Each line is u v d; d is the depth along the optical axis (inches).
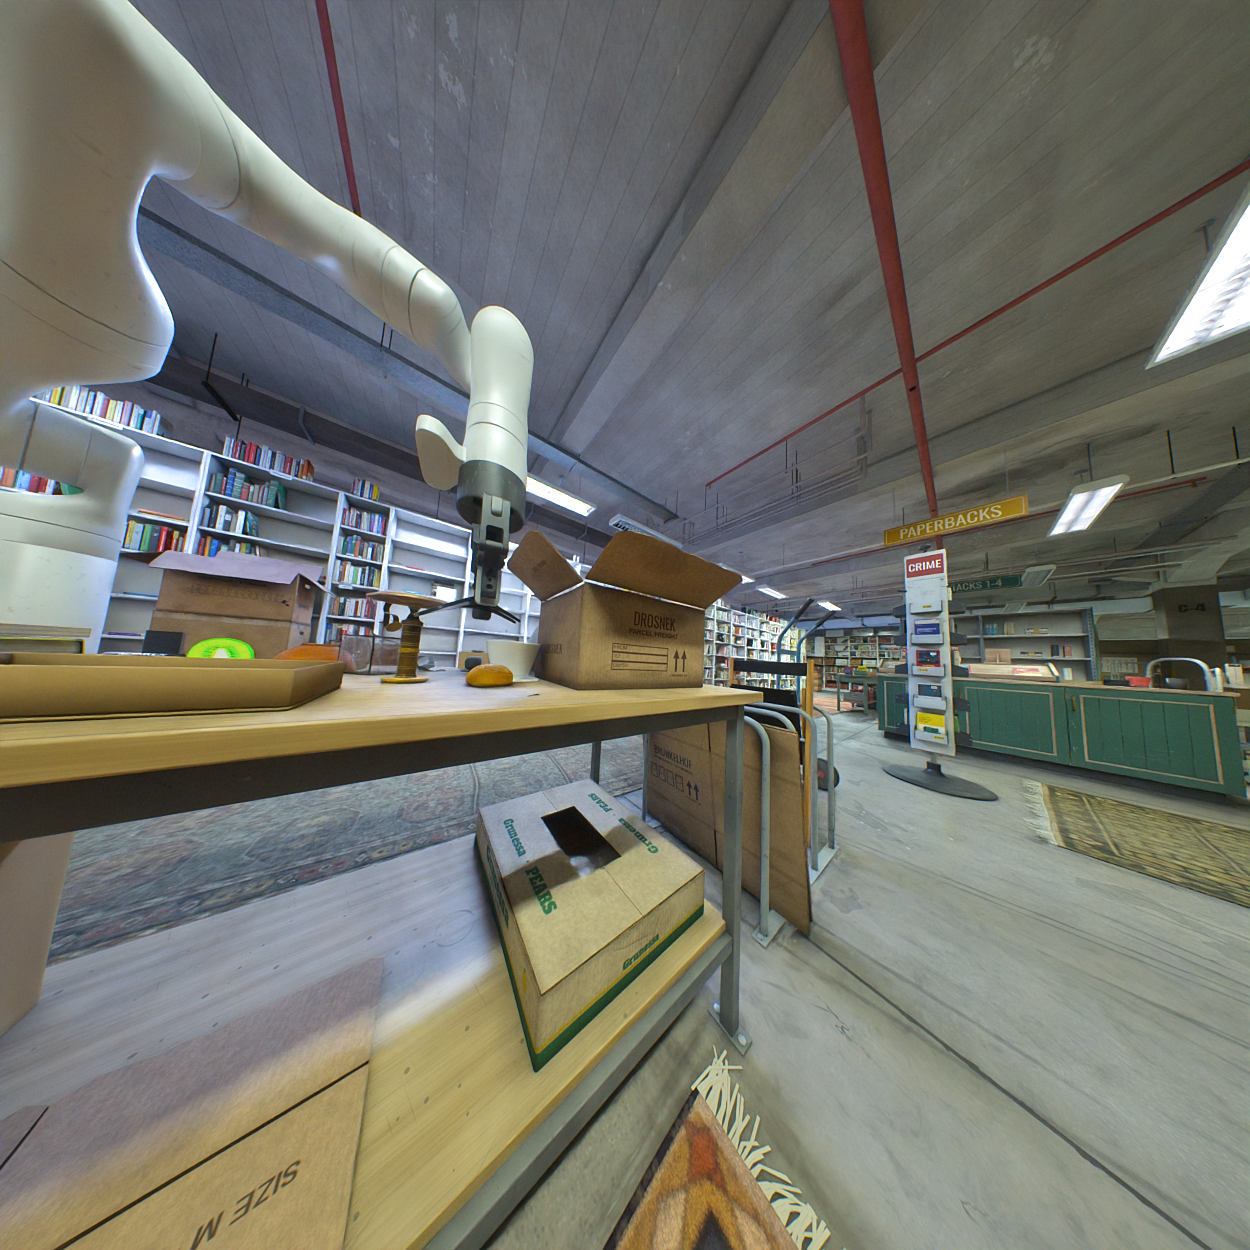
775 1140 16.88
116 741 5.66
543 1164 12.07
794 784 29.98
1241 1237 14.72
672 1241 13.70
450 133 48.73
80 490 75.15
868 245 58.65
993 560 208.01
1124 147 46.39
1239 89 41.44
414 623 16.64
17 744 5.07
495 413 11.37
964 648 184.95
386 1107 12.54
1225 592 204.80
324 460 116.87
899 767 82.66
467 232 60.17
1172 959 29.79
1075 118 44.26
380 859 36.98
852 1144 16.90
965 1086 19.59
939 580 77.13
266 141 50.59
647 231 58.53
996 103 43.47
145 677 6.81
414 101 46.07
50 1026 14.45
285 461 96.22
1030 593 227.14
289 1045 13.89
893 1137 17.25
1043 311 67.41
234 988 16.46
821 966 26.98
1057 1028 23.21
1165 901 37.96
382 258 10.35
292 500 102.58
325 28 34.73
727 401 95.17
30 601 12.28
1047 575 179.01
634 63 42.12
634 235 59.19
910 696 79.57
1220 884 41.81
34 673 6.00
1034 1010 24.39
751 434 108.10
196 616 71.31
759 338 76.39
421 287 10.82
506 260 64.11
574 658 18.02
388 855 37.76
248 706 7.78
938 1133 17.50
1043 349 75.06
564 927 17.82
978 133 45.94
